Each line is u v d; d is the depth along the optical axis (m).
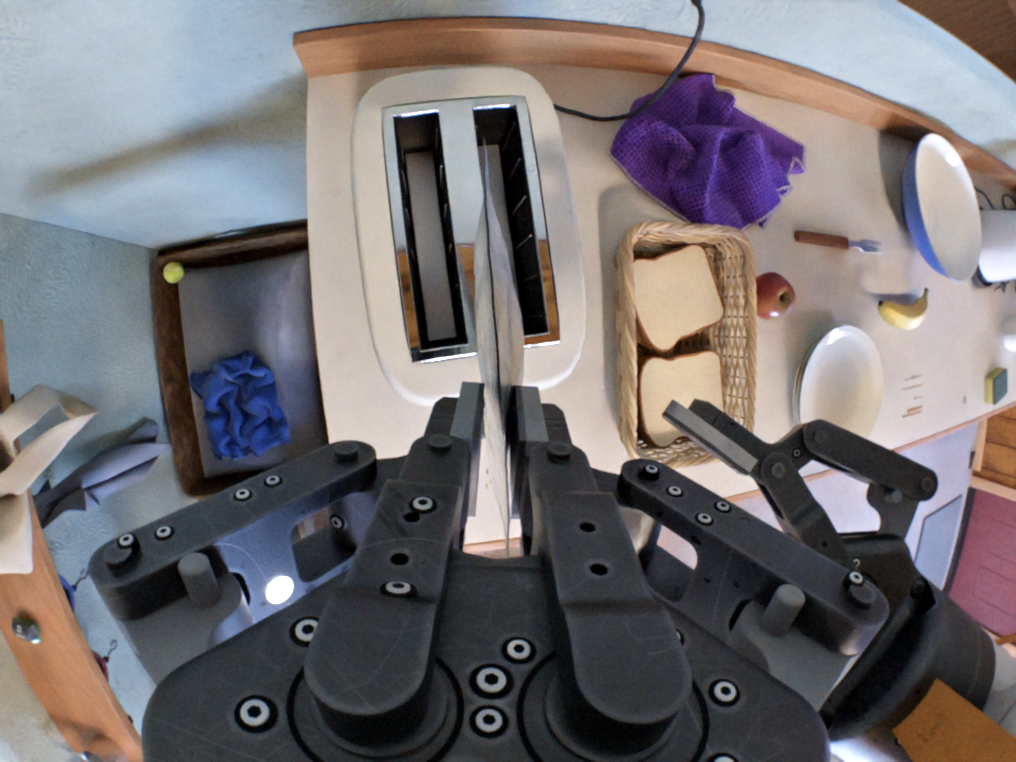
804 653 0.054
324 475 0.080
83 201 0.603
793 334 0.567
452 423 0.116
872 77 0.428
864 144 0.557
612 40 0.416
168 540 0.057
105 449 0.779
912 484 0.118
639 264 0.485
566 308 0.320
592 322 0.520
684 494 0.083
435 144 0.352
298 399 1.232
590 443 0.537
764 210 0.521
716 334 0.547
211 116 0.489
